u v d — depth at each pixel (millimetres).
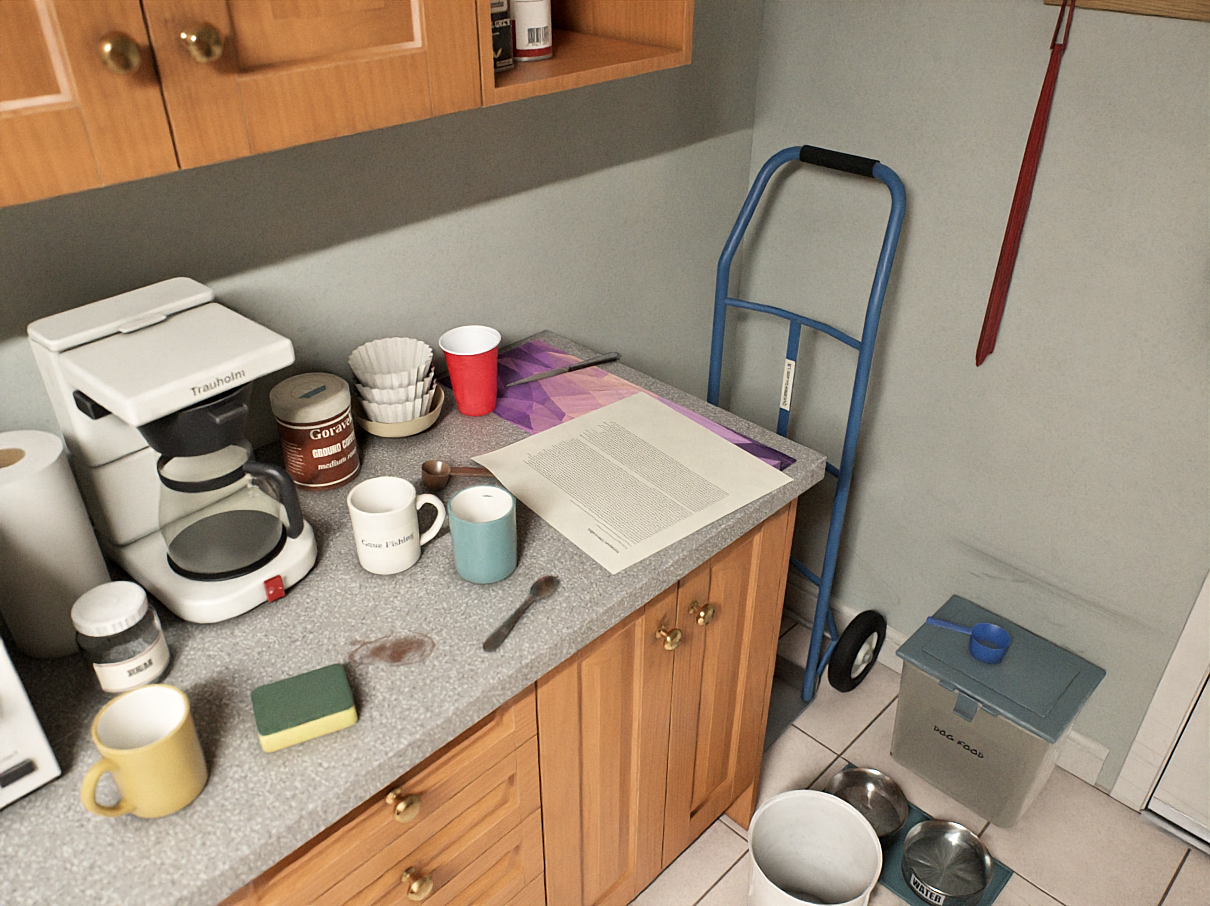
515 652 1079
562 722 1250
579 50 1307
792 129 1947
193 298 1107
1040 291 1715
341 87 969
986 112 1661
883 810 1964
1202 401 1594
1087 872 1858
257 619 1122
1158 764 1895
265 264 1335
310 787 924
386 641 1091
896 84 1756
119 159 845
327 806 919
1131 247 1580
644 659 1344
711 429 1487
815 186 1960
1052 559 1905
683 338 2122
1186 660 1770
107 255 1179
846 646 2134
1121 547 1793
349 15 948
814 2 1807
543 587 1158
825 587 2026
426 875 1114
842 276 1997
